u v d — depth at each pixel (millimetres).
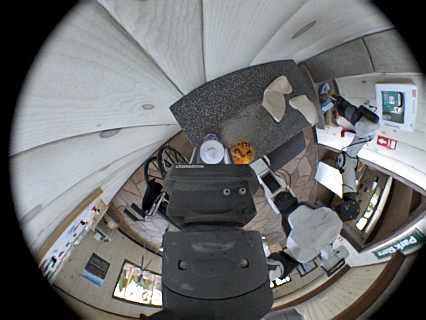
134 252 1459
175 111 270
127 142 240
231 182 102
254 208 80
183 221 66
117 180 532
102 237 665
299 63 309
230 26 59
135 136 261
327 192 2320
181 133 1109
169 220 606
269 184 658
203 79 222
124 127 164
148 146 558
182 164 112
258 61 222
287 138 356
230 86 268
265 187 617
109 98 62
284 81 252
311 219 286
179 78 155
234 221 68
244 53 153
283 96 296
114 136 146
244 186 99
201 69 165
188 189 90
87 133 60
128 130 188
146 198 461
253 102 295
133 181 1193
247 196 90
